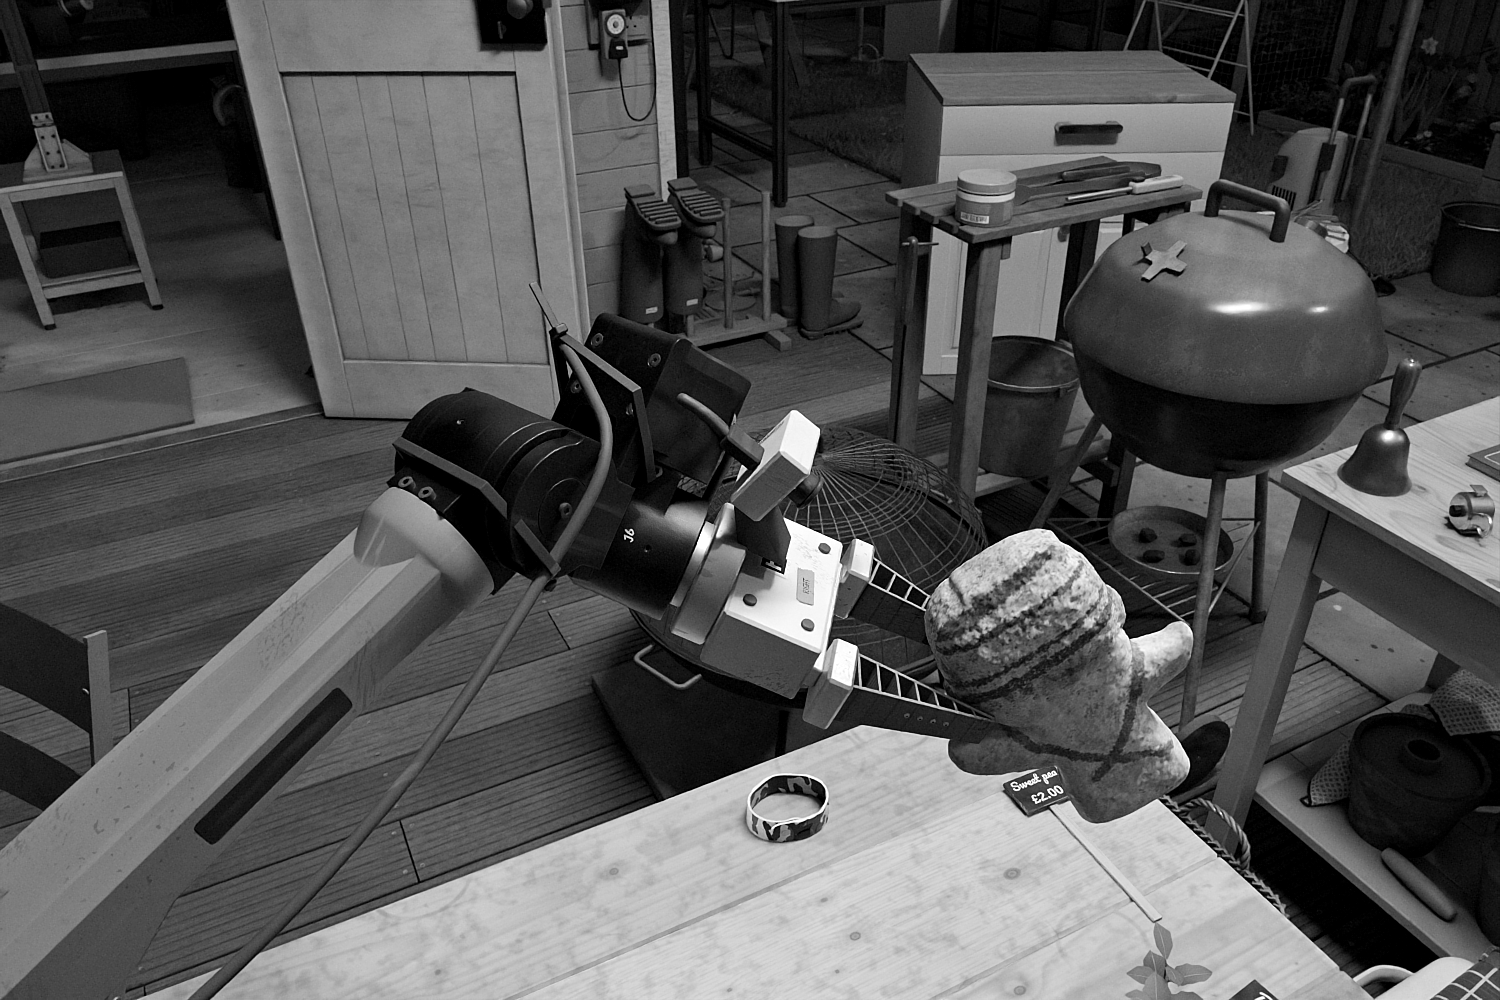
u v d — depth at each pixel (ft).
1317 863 5.771
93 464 9.477
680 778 6.188
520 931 2.729
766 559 1.662
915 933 2.712
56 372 11.062
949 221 6.469
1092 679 1.632
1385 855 5.002
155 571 8.136
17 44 11.049
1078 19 22.610
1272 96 18.547
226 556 8.281
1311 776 5.506
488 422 1.387
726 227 10.693
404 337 9.649
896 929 2.722
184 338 11.731
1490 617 3.993
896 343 7.487
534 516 1.355
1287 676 5.013
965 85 9.784
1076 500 8.802
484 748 6.563
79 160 11.770
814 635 1.576
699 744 6.411
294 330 11.863
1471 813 5.285
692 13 29.499
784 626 1.567
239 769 1.178
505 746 6.576
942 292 10.281
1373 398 10.222
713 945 2.690
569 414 1.578
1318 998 2.544
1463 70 17.790
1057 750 1.693
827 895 2.810
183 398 10.468
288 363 11.155
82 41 13.177
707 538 1.632
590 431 1.582
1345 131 17.925
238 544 8.415
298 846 5.952
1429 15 18.025
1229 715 6.719
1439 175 16.268
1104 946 2.672
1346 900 5.577
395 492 1.346
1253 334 5.192
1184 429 5.525
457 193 8.923
